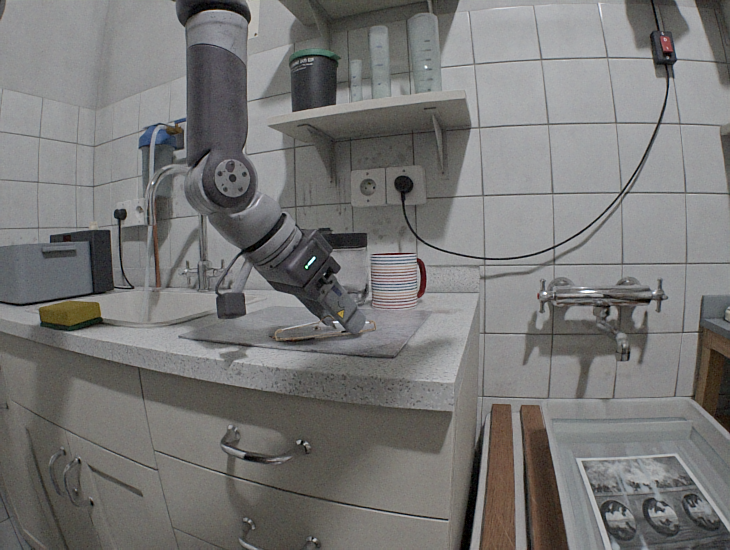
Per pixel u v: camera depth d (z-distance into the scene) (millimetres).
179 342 470
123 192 1185
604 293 685
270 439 418
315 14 826
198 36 337
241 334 501
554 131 765
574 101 744
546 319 802
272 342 459
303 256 398
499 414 785
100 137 1217
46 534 713
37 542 759
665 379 720
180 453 472
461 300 742
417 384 334
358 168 913
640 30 675
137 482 517
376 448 376
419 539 369
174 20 1074
